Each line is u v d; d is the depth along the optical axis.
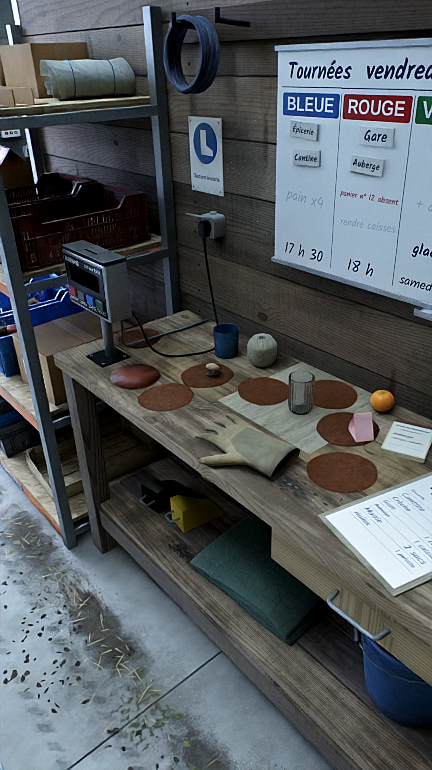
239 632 1.663
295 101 1.425
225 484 1.309
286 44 1.445
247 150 1.669
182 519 1.986
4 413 2.558
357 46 1.248
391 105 1.237
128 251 2.019
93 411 1.986
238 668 1.831
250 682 1.789
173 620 1.993
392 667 1.312
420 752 1.369
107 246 1.986
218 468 1.337
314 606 1.672
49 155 2.631
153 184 2.084
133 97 1.880
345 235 1.445
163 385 1.675
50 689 1.791
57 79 1.767
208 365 1.701
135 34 1.878
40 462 2.601
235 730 1.665
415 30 1.172
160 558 1.916
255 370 1.744
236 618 1.704
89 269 1.644
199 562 1.835
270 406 1.561
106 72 1.830
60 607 2.056
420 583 1.028
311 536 1.140
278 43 1.462
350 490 1.251
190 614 1.822
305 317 1.716
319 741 1.451
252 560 1.808
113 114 1.763
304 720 1.475
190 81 1.755
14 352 2.254
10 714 1.727
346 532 1.139
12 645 1.929
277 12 1.407
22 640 1.943
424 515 1.174
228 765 1.583
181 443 1.427
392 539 1.119
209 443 1.424
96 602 2.069
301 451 1.383
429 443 1.375
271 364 1.774
